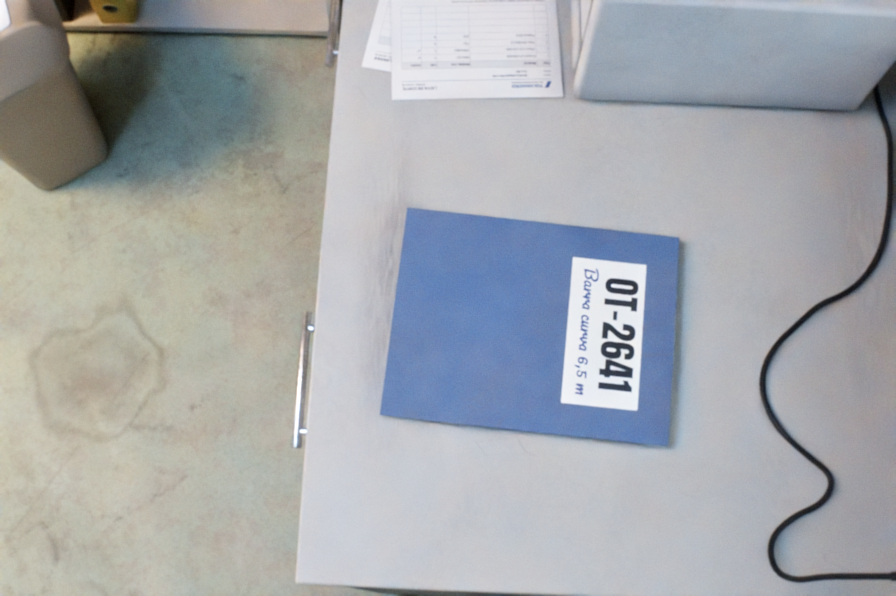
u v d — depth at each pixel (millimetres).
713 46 1144
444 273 1204
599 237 1220
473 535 1133
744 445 1165
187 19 2280
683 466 1158
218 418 2072
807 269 1227
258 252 2175
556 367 1174
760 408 1178
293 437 1250
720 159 1267
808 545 1133
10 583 1970
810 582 1121
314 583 1117
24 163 2040
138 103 2273
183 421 2069
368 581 1117
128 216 2195
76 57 2306
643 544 1132
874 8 1066
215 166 2231
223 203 2206
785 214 1247
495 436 1165
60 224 2188
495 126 1276
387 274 1219
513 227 1222
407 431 1166
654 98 1267
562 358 1177
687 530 1137
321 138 2252
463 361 1175
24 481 2029
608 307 1195
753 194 1254
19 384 2086
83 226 2188
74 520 2008
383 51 1303
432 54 1301
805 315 1204
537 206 1246
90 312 2132
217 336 2121
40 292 2144
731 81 1219
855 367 1193
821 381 1188
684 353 1196
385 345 1194
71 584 1972
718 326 1205
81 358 2104
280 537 2006
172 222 2192
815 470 1157
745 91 1241
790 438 1161
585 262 1210
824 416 1176
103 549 1993
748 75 1204
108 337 2117
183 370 2100
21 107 1848
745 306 1213
